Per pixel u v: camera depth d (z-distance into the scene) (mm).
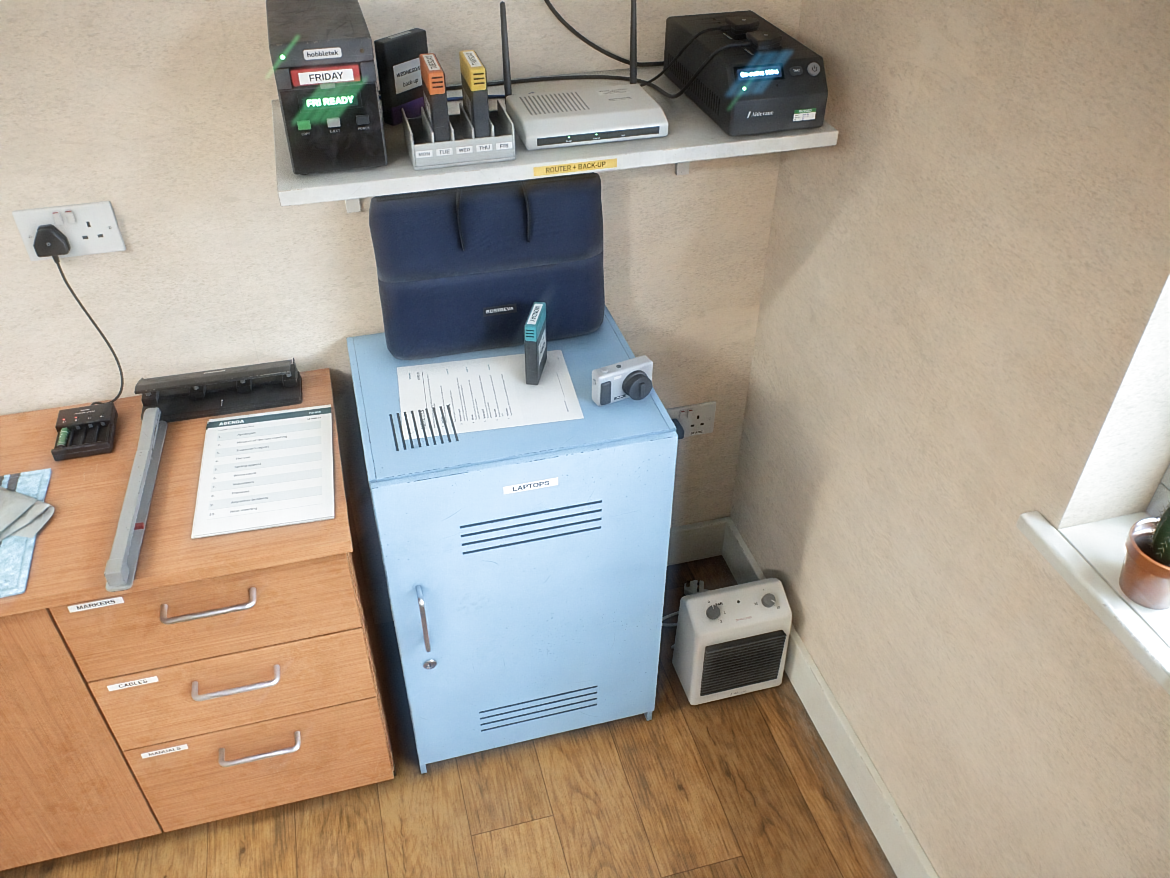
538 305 1633
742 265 1937
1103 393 1115
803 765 1977
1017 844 1430
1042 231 1168
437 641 1704
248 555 1420
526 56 1569
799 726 2050
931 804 1658
